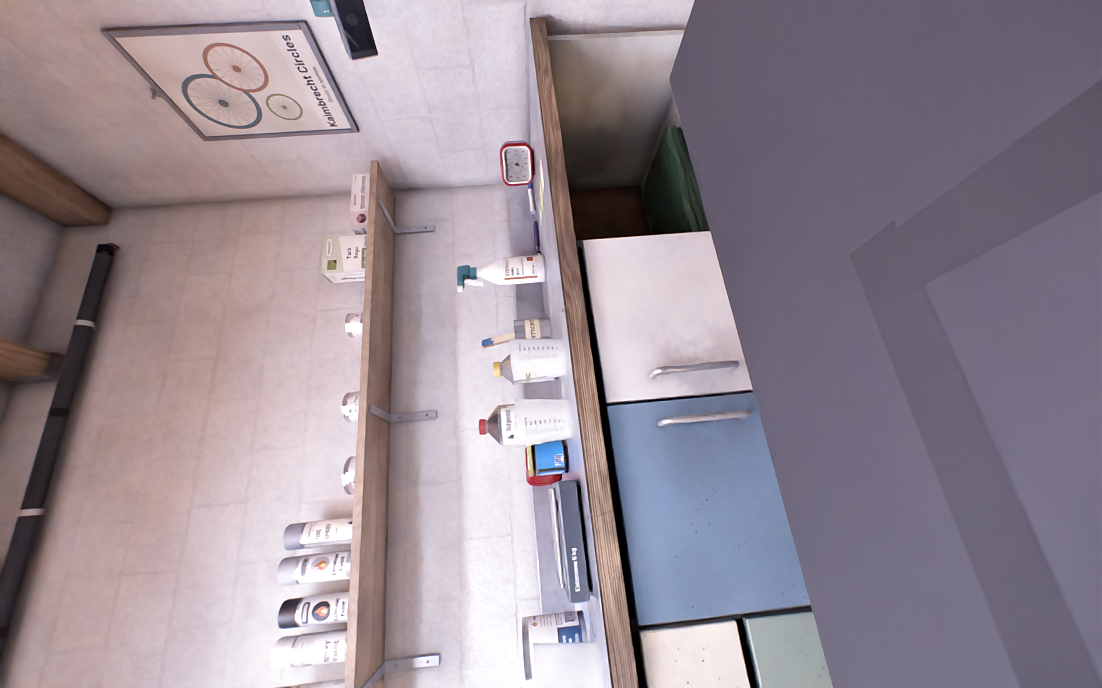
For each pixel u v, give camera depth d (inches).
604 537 25.54
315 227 60.11
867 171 10.46
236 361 53.28
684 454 27.76
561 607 44.42
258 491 48.24
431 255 59.04
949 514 9.11
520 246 58.97
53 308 55.07
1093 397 6.64
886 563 10.88
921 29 8.84
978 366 8.28
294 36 40.75
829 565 13.03
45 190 52.49
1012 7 7.26
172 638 43.35
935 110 8.70
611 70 45.24
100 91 44.32
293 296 56.46
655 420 28.46
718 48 17.02
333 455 49.75
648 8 41.86
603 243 33.01
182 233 59.27
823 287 12.30
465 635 44.04
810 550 13.89
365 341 46.33
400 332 55.11
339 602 41.25
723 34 16.56
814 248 12.53
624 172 60.42
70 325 54.35
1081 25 6.42
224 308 55.64
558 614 35.53
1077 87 6.53
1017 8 7.19
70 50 40.31
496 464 49.85
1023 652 7.91
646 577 25.29
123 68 42.35
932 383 9.24
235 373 52.76
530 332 45.70
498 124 53.24
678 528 26.24
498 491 48.86
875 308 10.55
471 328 55.53
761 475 27.43
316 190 61.03
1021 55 7.19
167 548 46.08
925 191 9.05
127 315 54.99
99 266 55.03
